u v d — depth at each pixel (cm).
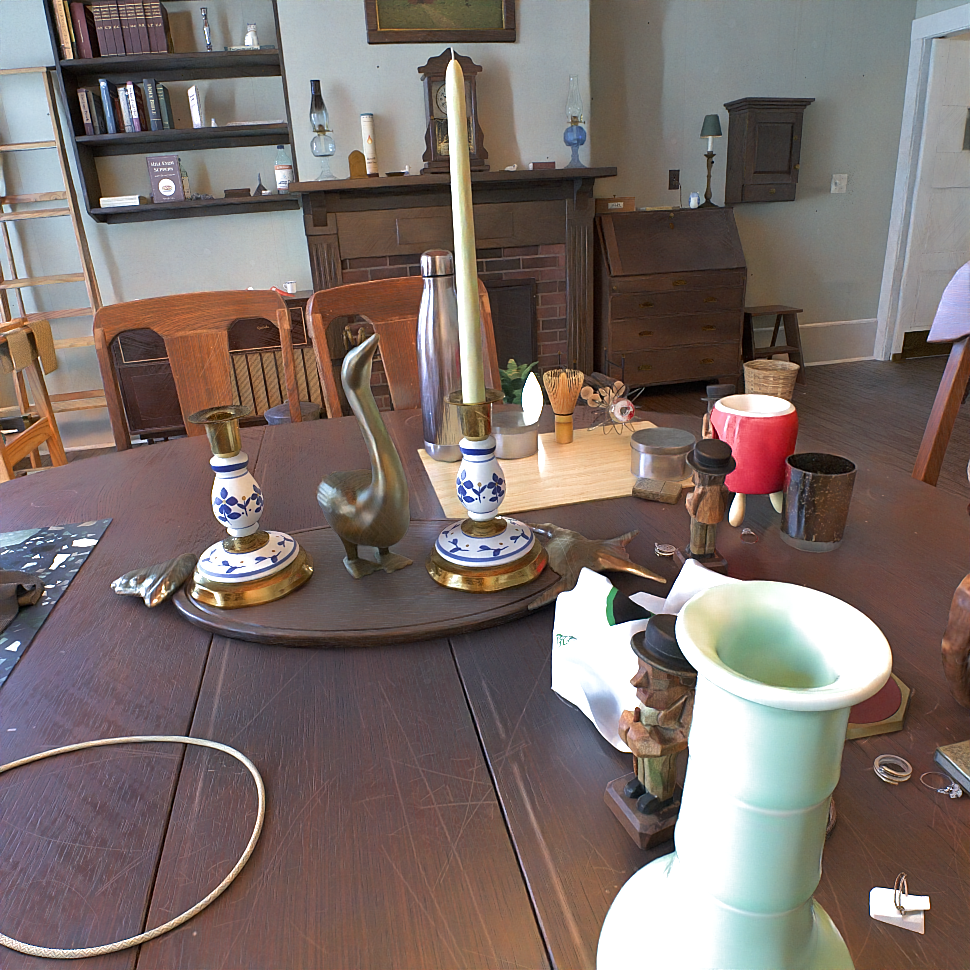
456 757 45.8
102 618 64.7
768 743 19.9
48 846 40.0
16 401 359.3
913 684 49.4
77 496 96.2
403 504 61.9
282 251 363.9
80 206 333.9
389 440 60.8
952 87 397.7
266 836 40.4
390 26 301.7
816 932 24.8
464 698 51.5
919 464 106.5
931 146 408.8
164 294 358.0
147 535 82.3
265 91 334.7
